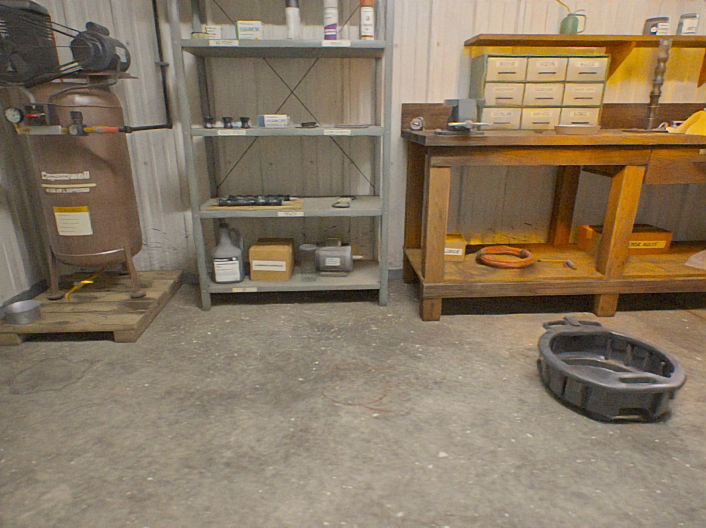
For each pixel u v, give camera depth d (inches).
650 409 57.88
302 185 101.03
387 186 85.02
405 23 91.67
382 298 92.41
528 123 89.78
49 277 103.25
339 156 99.60
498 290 84.64
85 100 75.91
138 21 88.98
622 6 92.98
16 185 94.11
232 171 99.34
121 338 78.31
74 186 78.38
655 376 57.29
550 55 86.06
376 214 86.76
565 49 95.12
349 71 94.02
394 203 103.72
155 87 92.87
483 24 92.68
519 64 86.12
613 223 82.65
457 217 105.55
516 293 85.05
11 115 71.70
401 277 108.81
